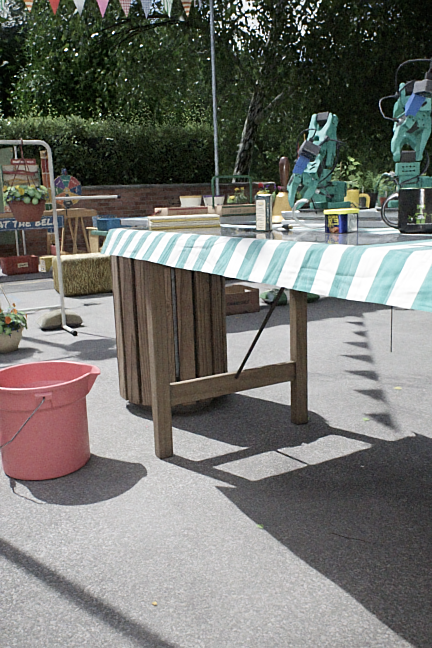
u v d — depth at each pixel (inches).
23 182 293.87
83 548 59.64
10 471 75.08
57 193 301.09
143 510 66.55
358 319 163.01
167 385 78.16
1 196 368.43
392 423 88.98
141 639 46.99
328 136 61.80
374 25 395.99
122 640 46.96
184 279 90.12
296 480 72.27
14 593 53.11
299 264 43.03
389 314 168.18
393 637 46.25
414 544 58.32
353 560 56.12
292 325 87.41
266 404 99.03
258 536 60.65
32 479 74.23
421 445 80.93
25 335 157.93
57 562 57.47
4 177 290.81
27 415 72.52
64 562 57.43
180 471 75.76
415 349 130.05
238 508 66.25
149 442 85.19
